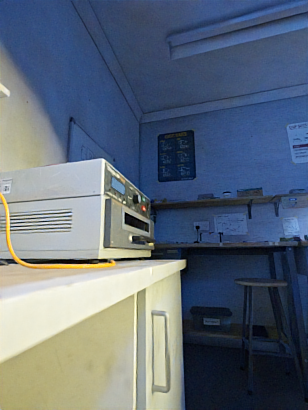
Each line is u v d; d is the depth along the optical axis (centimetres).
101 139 165.4
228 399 123.1
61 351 41.5
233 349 187.4
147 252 83.6
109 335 39.7
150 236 82.4
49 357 41.9
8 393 42.7
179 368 69.5
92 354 39.8
